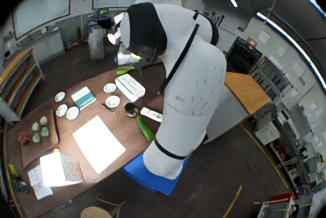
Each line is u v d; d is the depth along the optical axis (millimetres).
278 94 1535
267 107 1887
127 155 524
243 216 815
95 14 2007
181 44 135
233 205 958
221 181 1195
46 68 1530
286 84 1325
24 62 628
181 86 150
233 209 914
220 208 930
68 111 530
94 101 658
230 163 1401
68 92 629
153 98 812
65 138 448
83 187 341
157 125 684
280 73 1359
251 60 1758
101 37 1674
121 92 768
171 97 174
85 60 2014
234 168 1356
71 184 302
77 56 2057
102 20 1845
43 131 374
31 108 916
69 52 2114
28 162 221
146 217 760
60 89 1369
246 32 1521
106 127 581
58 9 993
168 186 514
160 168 245
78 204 597
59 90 1351
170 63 154
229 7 2797
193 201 976
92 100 649
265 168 1447
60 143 417
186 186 1090
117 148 530
